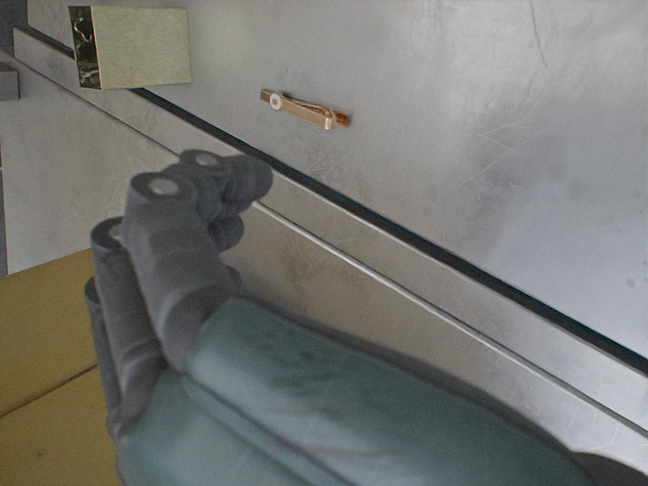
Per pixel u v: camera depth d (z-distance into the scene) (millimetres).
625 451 253
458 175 259
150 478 93
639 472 81
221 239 177
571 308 248
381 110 272
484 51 236
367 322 317
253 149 419
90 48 302
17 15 1382
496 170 248
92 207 443
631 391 244
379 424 77
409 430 76
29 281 313
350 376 80
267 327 85
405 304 298
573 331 254
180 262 97
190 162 130
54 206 476
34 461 229
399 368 82
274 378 80
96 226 133
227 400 82
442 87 251
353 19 266
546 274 250
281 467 84
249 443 86
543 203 241
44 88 431
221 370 82
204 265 97
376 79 269
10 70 441
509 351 274
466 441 75
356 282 313
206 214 128
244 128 326
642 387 241
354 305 319
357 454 76
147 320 110
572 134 226
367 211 377
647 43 203
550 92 226
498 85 237
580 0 211
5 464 225
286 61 295
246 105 320
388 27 257
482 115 245
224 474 86
